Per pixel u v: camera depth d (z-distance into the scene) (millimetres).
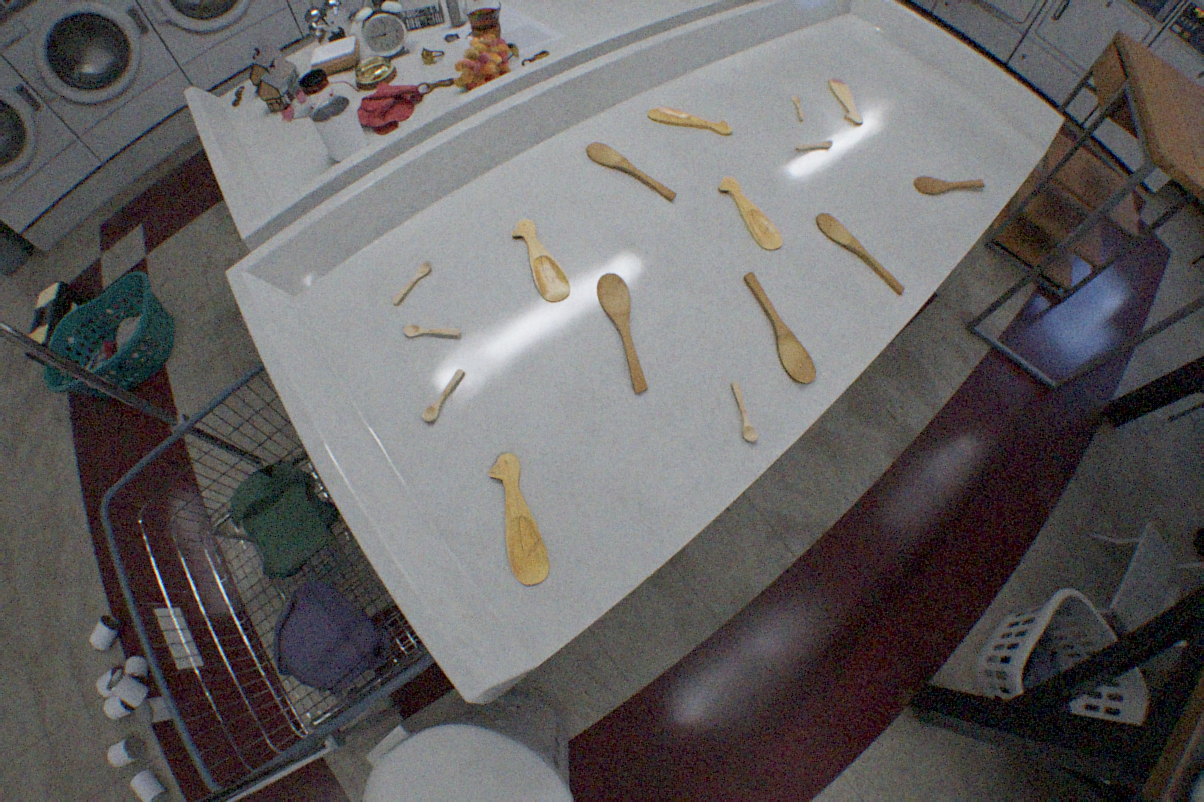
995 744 841
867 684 1218
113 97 1720
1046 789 1014
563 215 795
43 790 993
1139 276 1800
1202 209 2024
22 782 991
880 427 1520
